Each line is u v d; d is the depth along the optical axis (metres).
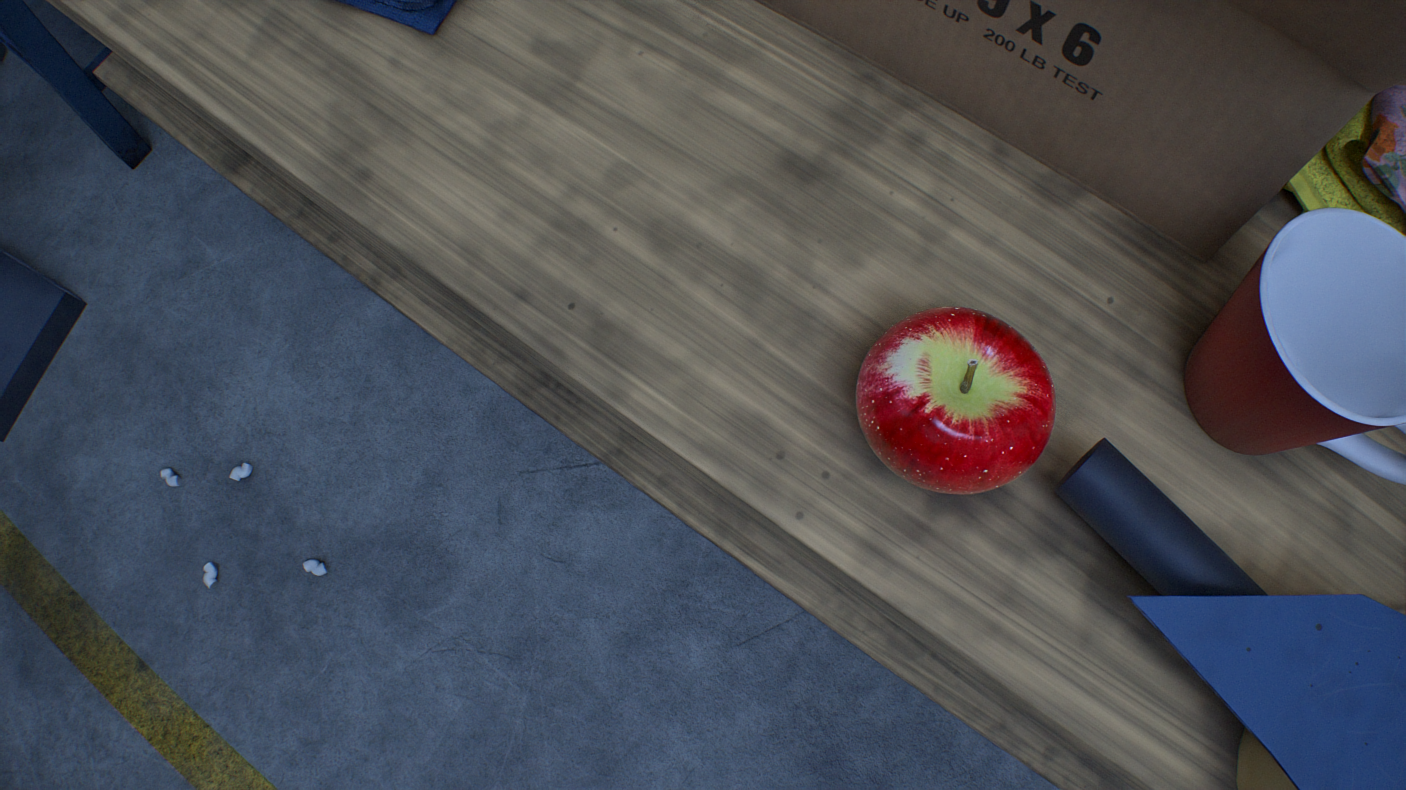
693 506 1.094
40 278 1.398
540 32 0.507
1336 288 0.404
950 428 0.375
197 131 1.238
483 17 0.510
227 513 1.297
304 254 1.412
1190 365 0.443
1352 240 0.379
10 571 1.267
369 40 0.506
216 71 0.502
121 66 1.273
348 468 1.317
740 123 0.490
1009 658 0.414
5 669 1.225
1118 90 0.411
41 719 1.207
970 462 0.380
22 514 1.292
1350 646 0.361
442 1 0.510
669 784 1.200
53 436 1.327
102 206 1.439
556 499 1.307
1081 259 0.470
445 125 0.490
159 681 1.227
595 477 1.316
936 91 0.488
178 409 1.340
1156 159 0.431
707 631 1.257
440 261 0.468
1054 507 0.434
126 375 1.355
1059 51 0.414
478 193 0.478
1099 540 0.429
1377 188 0.456
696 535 1.293
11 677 1.222
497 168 0.483
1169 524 0.391
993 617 0.419
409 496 1.306
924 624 0.419
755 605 1.267
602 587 1.273
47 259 1.412
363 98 0.495
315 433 1.331
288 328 1.377
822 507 0.433
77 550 1.278
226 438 1.328
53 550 1.277
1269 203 0.481
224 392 1.348
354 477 1.313
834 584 1.069
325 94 0.496
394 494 1.307
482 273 0.466
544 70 0.500
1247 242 0.474
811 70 0.500
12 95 1.507
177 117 1.246
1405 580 0.422
